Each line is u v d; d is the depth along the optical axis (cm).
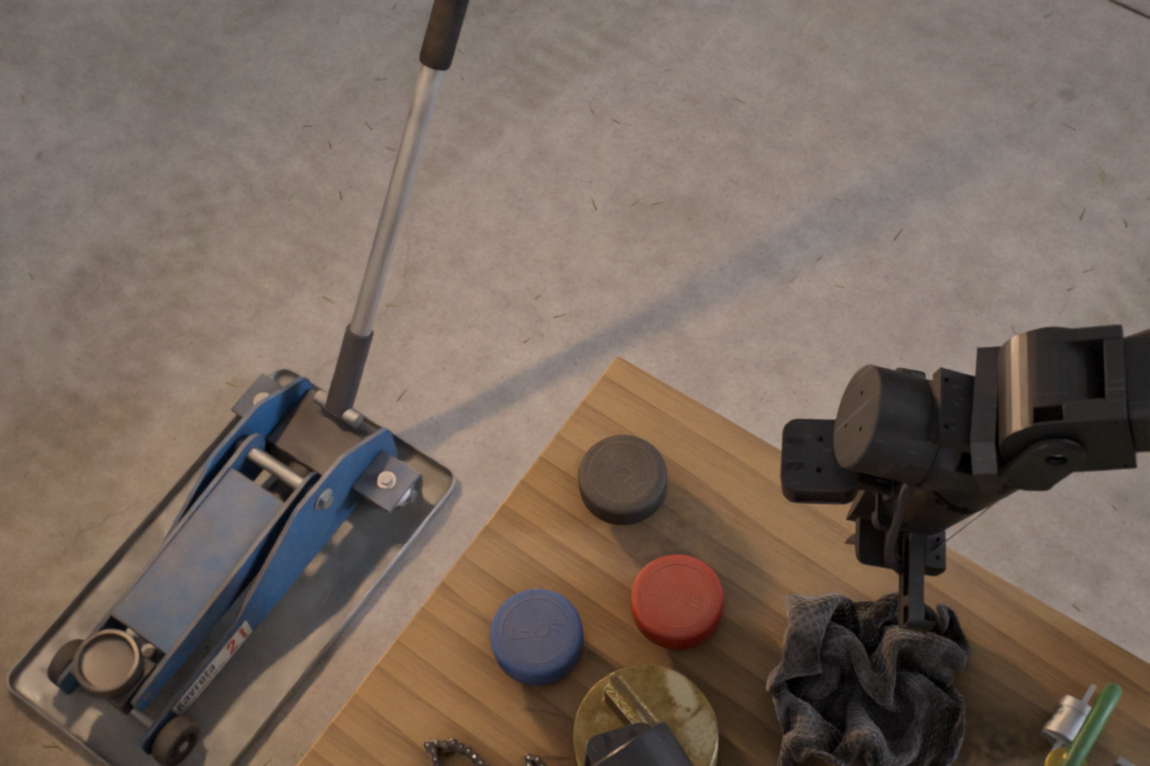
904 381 98.6
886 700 122.3
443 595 131.7
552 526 134.0
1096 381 93.7
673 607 126.4
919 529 107.8
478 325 220.3
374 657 199.4
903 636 123.3
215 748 194.8
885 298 219.0
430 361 218.1
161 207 232.0
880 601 125.2
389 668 129.1
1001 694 125.6
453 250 226.1
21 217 232.4
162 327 222.7
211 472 198.2
